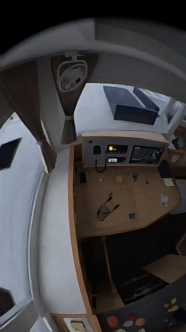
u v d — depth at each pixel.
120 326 0.524
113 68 0.370
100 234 0.945
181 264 1.083
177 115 0.907
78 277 0.606
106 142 0.926
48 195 0.792
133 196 1.152
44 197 0.779
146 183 1.234
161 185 1.275
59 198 0.802
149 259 1.671
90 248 1.762
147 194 1.192
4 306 0.281
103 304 0.732
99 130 0.963
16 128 1.011
